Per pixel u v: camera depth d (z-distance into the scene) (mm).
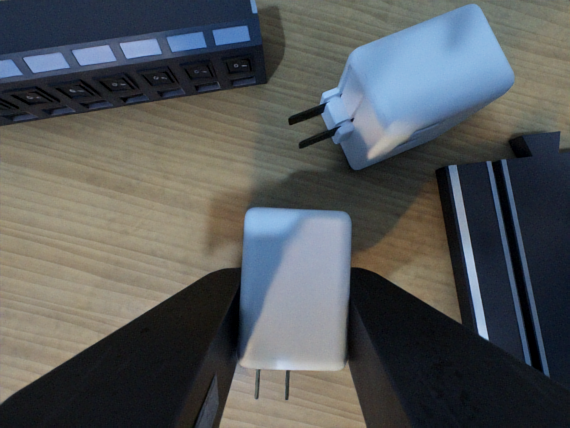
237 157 127
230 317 72
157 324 63
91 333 116
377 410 52
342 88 102
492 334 115
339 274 74
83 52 96
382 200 128
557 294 118
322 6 136
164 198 123
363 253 125
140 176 124
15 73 97
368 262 124
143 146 125
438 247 127
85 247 120
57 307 117
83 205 122
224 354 66
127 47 97
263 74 123
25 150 123
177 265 121
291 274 74
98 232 121
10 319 116
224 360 65
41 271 118
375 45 82
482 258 119
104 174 123
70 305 117
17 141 123
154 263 120
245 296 74
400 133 83
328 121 110
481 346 55
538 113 136
